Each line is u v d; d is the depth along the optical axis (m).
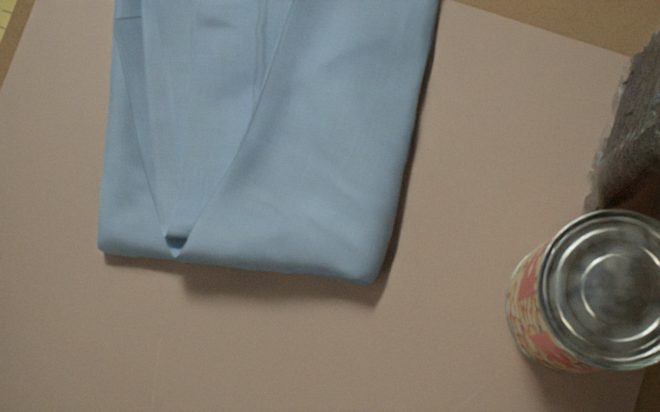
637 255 0.558
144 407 0.654
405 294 0.663
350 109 0.654
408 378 0.655
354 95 0.656
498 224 0.668
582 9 0.690
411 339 0.658
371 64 0.661
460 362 0.656
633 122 0.587
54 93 0.683
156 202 0.657
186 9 0.677
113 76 0.663
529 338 0.615
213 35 0.672
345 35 0.661
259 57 0.670
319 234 0.641
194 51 0.671
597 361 0.549
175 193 0.659
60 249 0.668
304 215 0.646
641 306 0.553
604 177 0.621
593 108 0.679
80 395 0.655
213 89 0.667
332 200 0.647
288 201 0.650
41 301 0.664
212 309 0.662
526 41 0.686
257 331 0.660
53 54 0.687
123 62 0.660
